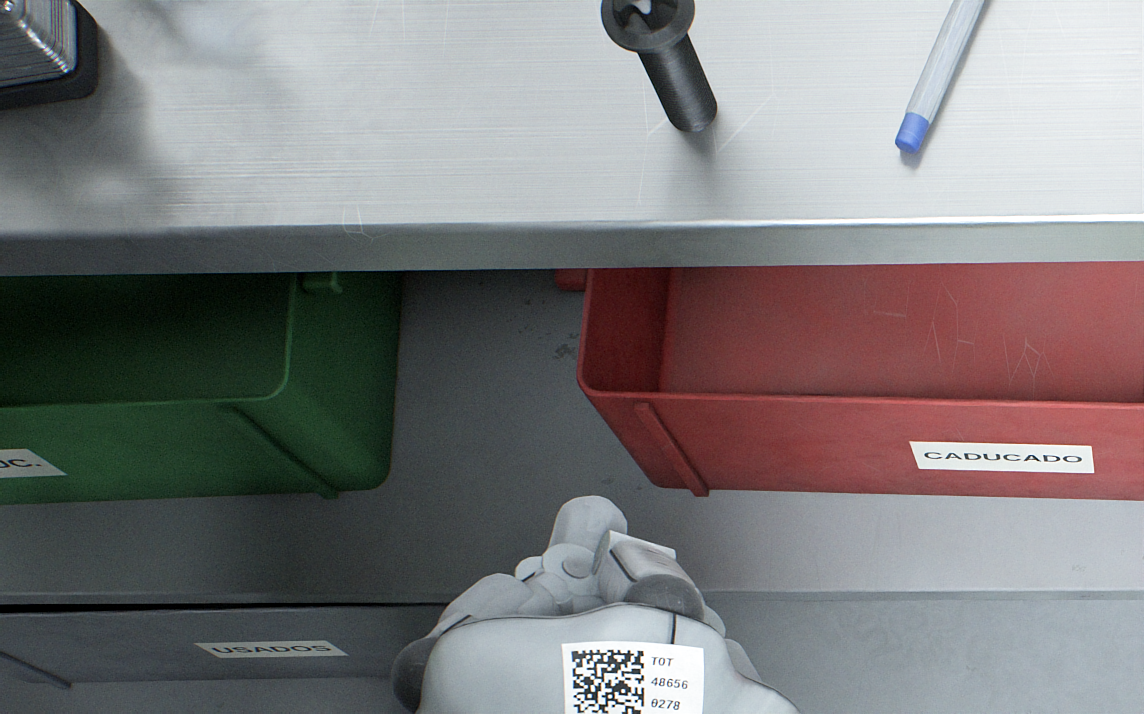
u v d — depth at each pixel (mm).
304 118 644
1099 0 639
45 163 645
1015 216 621
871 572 1087
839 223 625
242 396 982
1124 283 1119
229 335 1142
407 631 1340
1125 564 1081
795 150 631
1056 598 1093
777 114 635
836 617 1458
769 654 1454
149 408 989
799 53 640
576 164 634
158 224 637
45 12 625
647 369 1092
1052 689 1435
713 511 1102
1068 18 638
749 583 1090
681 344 1125
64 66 637
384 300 1113
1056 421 975
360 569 1104
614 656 383
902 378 1112
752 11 645
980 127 630
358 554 1107
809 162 630
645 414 981
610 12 580
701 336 1125
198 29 655
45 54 629
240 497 1119
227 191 639
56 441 1029
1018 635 1447
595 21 648
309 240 638
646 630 388
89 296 1153
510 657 384
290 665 1426
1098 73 633
